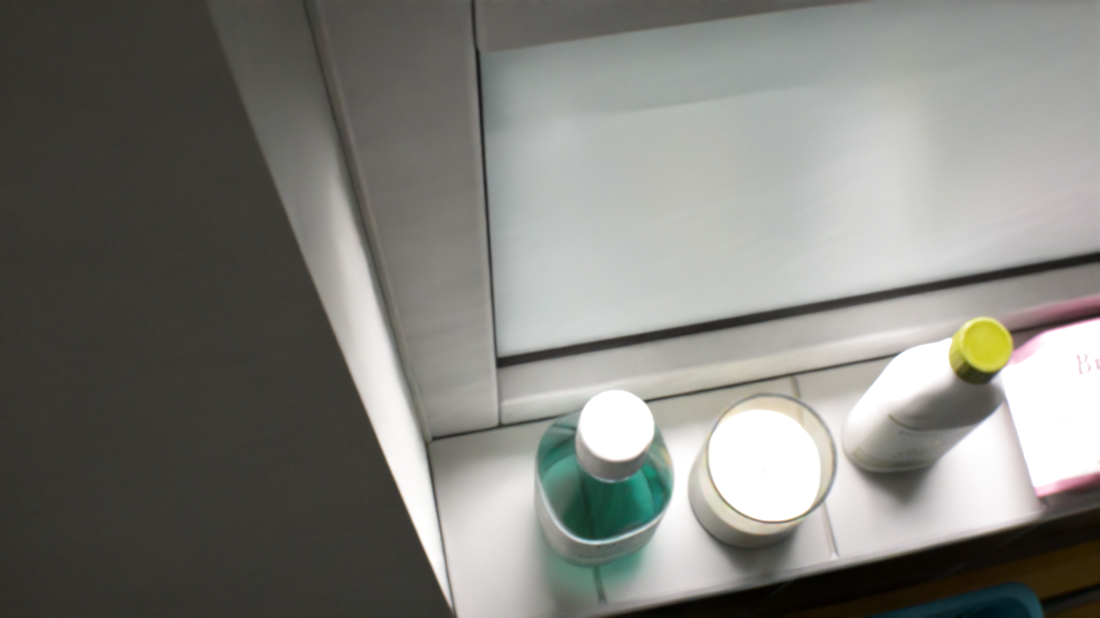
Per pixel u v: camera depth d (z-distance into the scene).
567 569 0.841
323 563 0.588
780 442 0.815
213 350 0.310
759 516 0.799
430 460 0.865
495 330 0.766
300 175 0.289
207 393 0.338
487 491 0.858
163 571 0.548
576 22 0.426
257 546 0.529
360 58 0.420
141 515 0.449
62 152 0.210
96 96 0.197
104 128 0.206
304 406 0.364
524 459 0.865
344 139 0.463
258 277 0.275
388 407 0.497
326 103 0.419
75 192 0.224
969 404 0.732
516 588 0.837
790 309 0.845
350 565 0.604
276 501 0.462
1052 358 0.846
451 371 0.742
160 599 0.611
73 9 0.174
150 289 0.270
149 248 0.251
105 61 0.188
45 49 0.182
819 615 1.011
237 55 0.208
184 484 0.419
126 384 0.321
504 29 0.422
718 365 0.837
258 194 0.239
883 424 0.776
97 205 0.230
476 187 0.527
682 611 0.999
